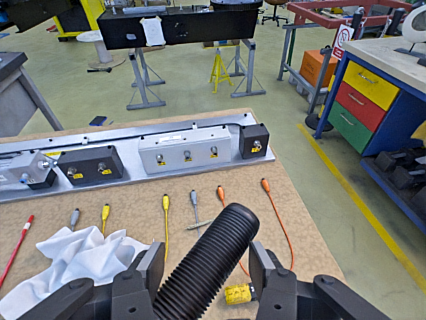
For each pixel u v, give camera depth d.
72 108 2.437
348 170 1.691
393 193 1.306
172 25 2.012
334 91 1.659
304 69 2.506
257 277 0.118
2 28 2.680
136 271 0.101
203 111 2.335
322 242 0.393
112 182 0.488
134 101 2.519
